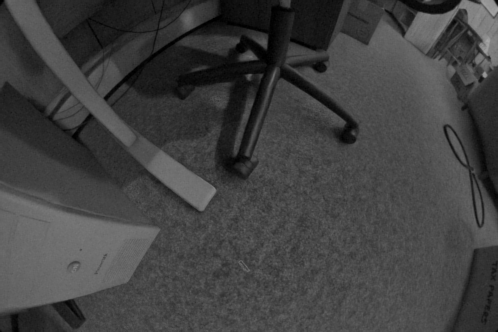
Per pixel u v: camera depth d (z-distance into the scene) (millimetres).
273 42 319
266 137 440
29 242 61
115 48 409
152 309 273
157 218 358
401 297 268
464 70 578
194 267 322
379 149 438
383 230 349
